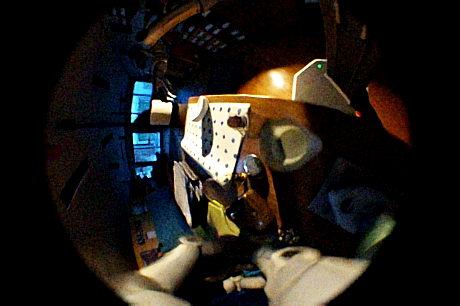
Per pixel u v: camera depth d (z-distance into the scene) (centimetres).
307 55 54.7
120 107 298.2
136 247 112.2
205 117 33.5
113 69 134.7
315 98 44.8
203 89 185.4
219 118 28.1
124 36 66.0
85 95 58.6
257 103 19.4
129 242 147.9
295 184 14.6
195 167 41.5
